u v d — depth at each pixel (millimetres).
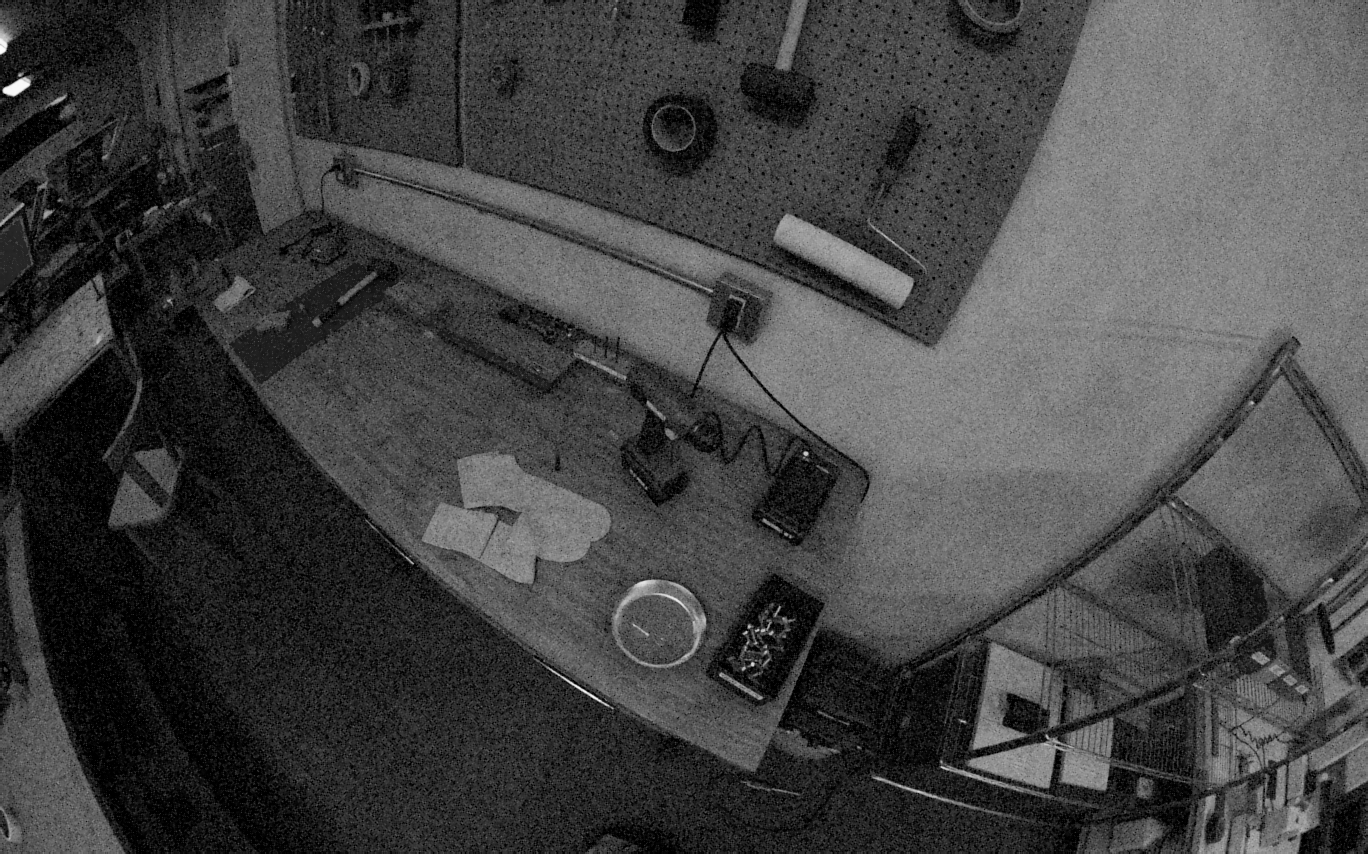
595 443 960
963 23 413
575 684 717
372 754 1053
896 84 524
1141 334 530
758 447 1022
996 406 772
